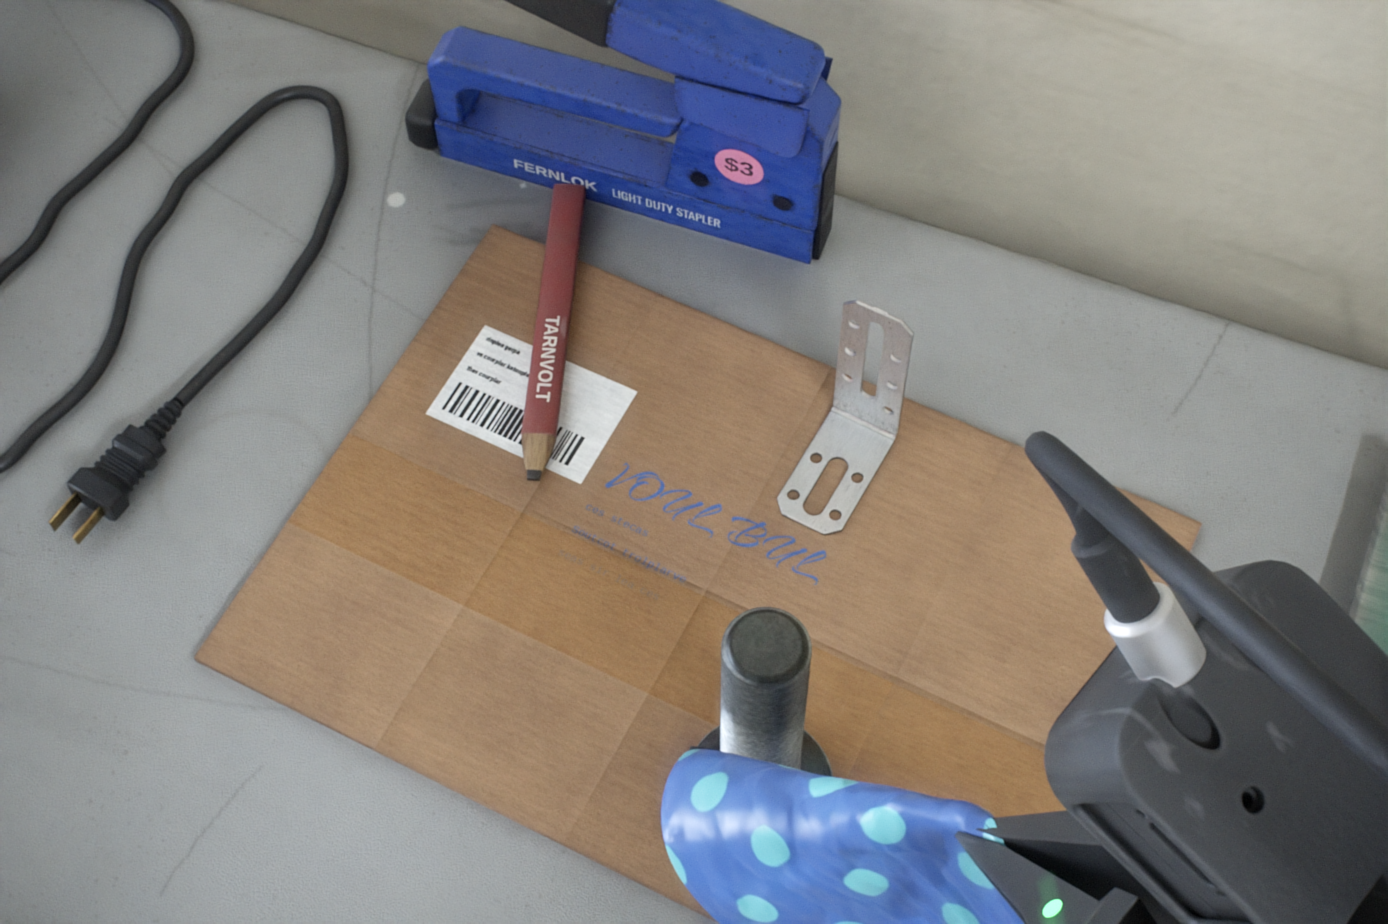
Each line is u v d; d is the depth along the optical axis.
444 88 0.873
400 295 0.878
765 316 0.871
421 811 0.760
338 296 0.878
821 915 0.496
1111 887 0.416
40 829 0.758
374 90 0.936
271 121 0.927
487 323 0.865
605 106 0.844
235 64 0.944
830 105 0.815
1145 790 0.292
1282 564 0.305
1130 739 0.292
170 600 0.805
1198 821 0.293
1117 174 0.905
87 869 0.750
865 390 0.847
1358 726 0.222
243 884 0.746
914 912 0.485
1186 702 0.298
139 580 0.809
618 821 0.753
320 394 0.853
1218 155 0.869
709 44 0.786
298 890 0.745
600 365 0.854
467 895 0.744
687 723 0.773
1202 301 0.958
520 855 0.751
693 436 0.836
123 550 0.816
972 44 0.872
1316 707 0.226
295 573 0.806
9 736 0.776
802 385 0.848
